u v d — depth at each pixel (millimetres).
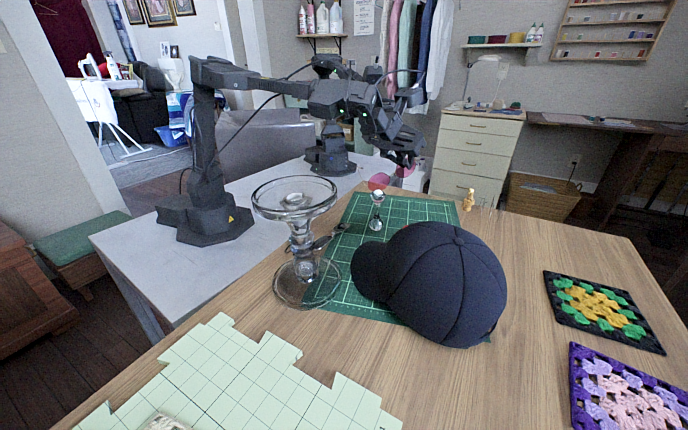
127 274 598
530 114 2027
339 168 1125
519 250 575
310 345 382
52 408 965
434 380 341
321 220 679
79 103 3135
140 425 290
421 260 360
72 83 3012
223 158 1831
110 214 1581
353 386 326
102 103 3006
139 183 2697
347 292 467
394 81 2168
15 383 1039
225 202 728
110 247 684
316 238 611
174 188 2605
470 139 2062
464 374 348
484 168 2104
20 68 1260
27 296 1096
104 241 706
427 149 2719
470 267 347
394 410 312
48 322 1171
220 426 290
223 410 303
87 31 4460
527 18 1945
